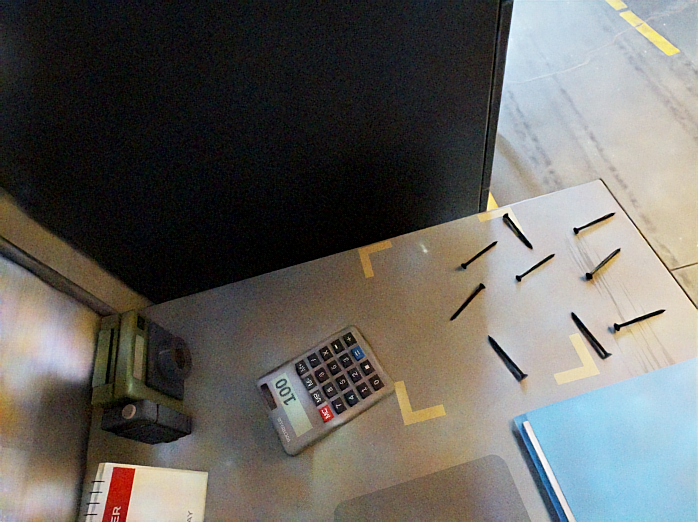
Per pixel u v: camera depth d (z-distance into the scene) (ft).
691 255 4.202
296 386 1.679
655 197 4.612
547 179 5.007
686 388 1.434
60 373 1.813
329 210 2.241
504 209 1.991
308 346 1.823
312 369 1.708
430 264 1.916
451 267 1.888
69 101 1.476
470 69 1.700
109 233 2.048
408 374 1.679
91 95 1.474
